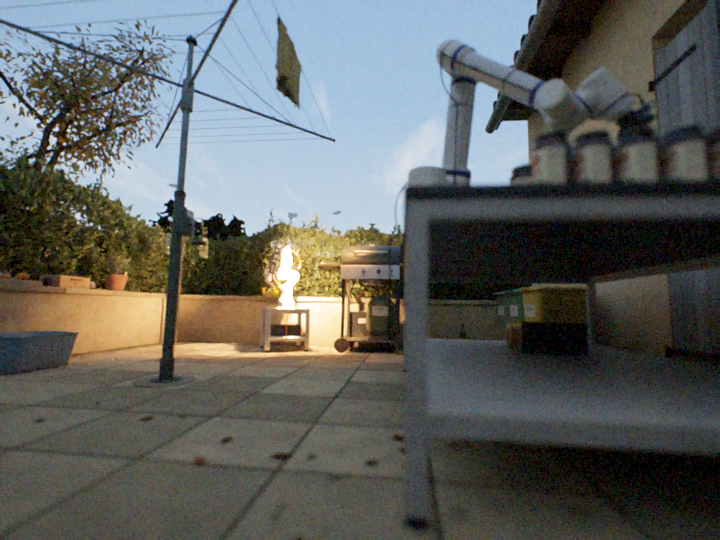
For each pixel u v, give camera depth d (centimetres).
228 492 85.5
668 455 114.1
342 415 148.7
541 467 102.9
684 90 193.1
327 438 122.5
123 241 411.6
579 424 71.3
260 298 426.1
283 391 188.2
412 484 73.6
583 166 89.2
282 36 172.1
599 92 123.1
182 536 68.8
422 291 77.5
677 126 197.9
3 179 295.2
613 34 259.7
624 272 206.7
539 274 235.5
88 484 87.8
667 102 205.6
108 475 93.0
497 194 76.9
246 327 427.5
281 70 170.1
